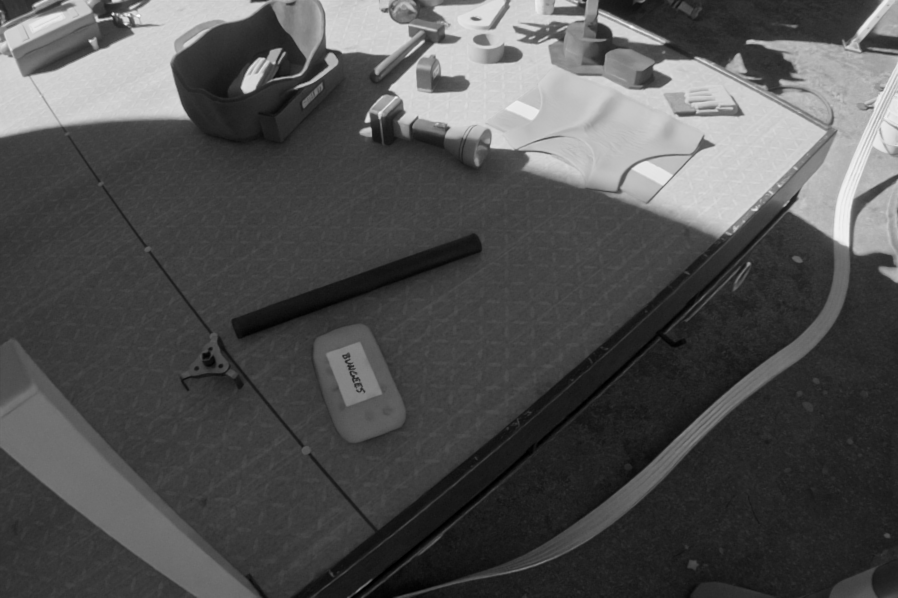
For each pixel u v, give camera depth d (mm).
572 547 1799
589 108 1537
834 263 2485
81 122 1636
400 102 1447
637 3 3680
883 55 3606
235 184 1426
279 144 1511
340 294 1175
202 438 1028
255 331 1145
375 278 1190
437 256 1219
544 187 1380
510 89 1621
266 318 1141
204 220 1356
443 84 1644
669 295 1171
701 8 3773
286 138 1525
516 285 1212
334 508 949
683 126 1459
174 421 1049
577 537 1832
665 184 1376
